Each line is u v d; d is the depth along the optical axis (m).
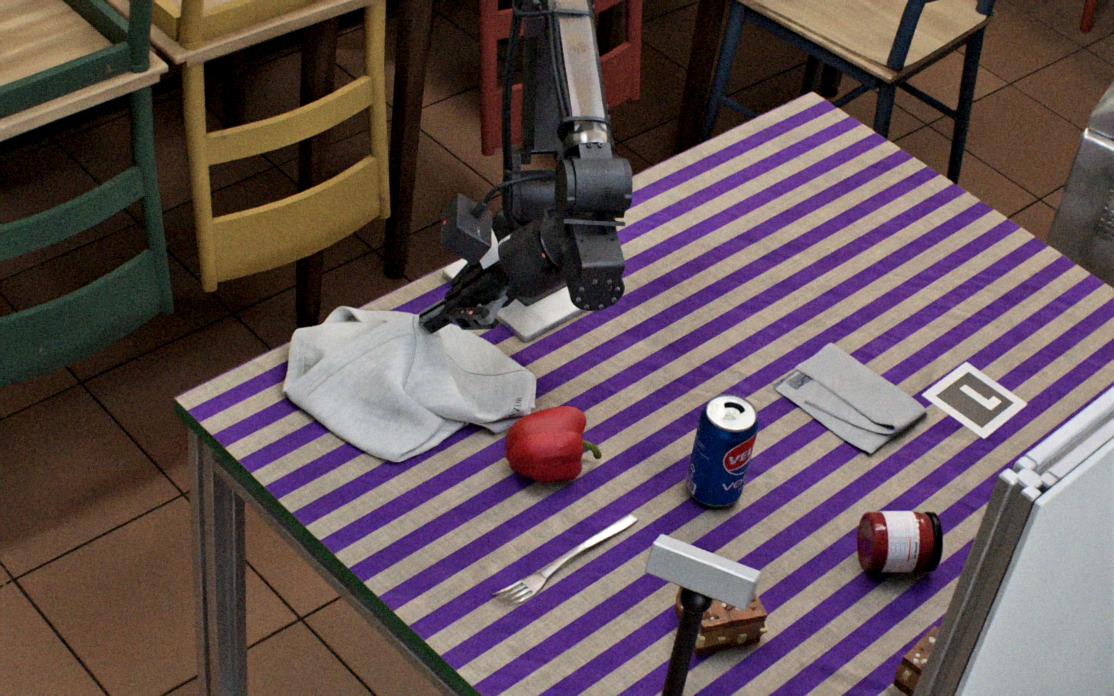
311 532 1.925
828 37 3.493
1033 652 1.364
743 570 1.505
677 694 1.607
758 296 2.316
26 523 2.929
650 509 2.013
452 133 3.897
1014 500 1.178
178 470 3.065
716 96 3.750
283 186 3.688
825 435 2.138
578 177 1.911
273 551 2.959
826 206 2.480
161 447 3.100
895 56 3.421
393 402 2.026
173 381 3.225
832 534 2.018
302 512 1.944
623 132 3.978
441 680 1.868
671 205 2.437
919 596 1.963
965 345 2.295
